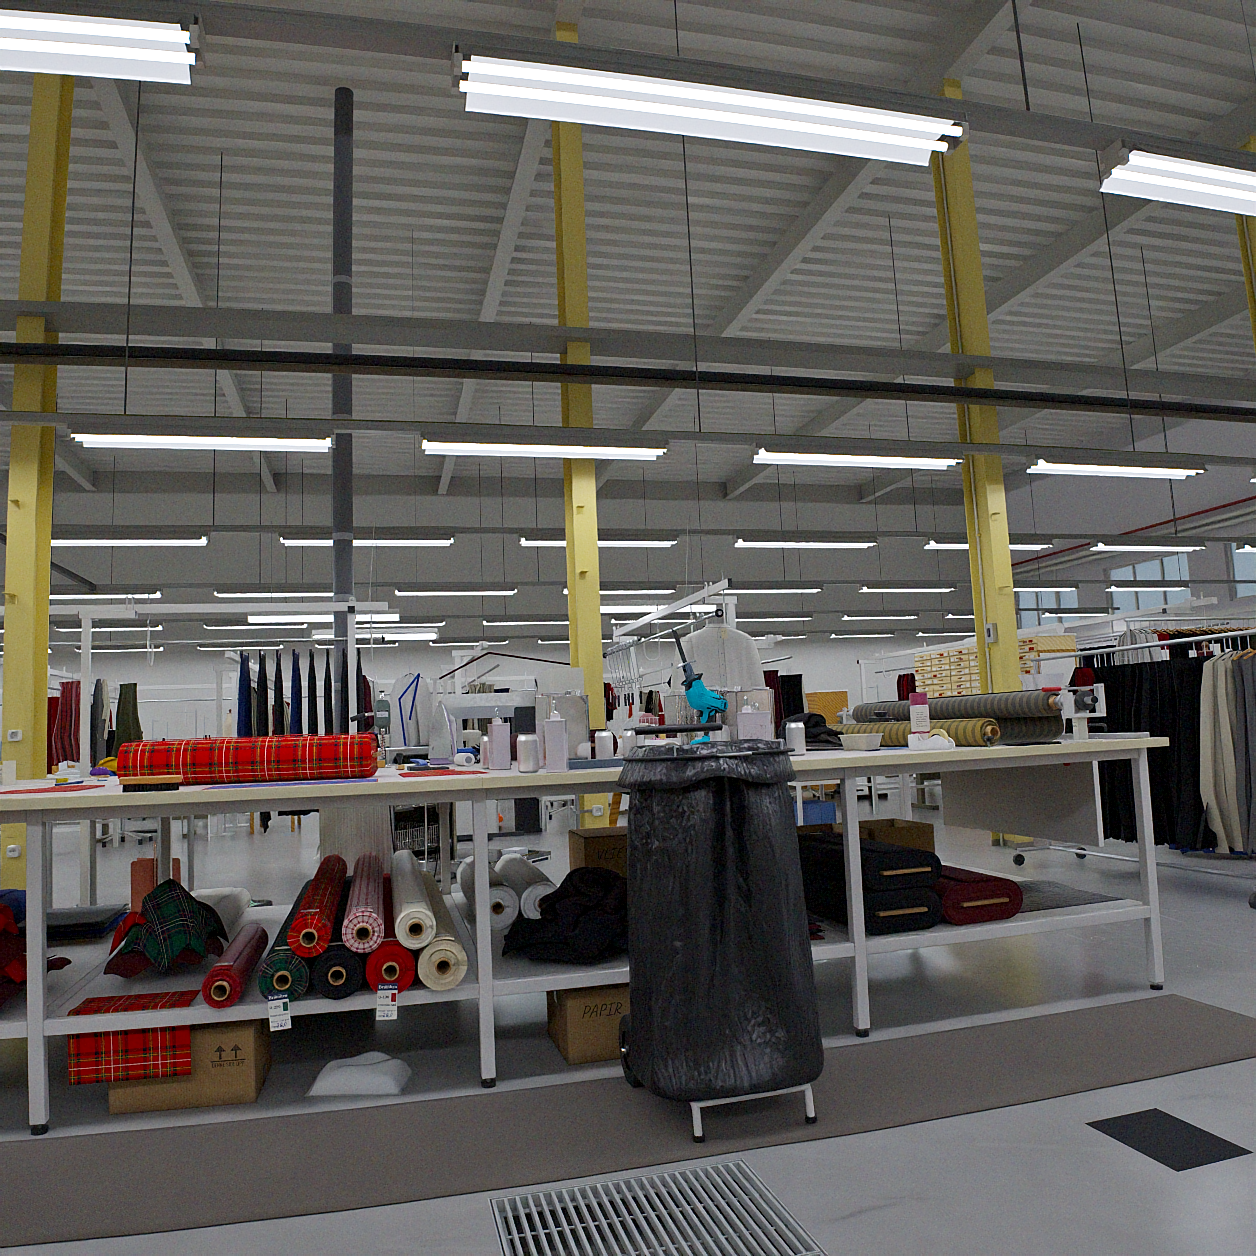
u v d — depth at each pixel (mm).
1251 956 3694
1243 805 4724
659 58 2726
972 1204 1941
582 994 2955
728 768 2435
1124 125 9068
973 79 8339
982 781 4447
